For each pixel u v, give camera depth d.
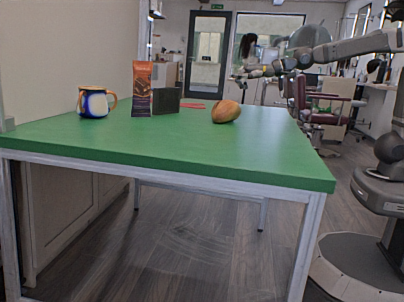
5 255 0.975
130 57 1.782
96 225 1.964
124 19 1.634
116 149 0.790
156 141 0.892
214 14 8.247
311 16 7.753
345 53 1.098
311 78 7.174
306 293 1.298
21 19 0.935
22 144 0.832
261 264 1.685
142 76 1.187
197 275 1.565
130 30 1.729
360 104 4.678
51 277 1.485
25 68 0.980
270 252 1.800
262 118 1.404
